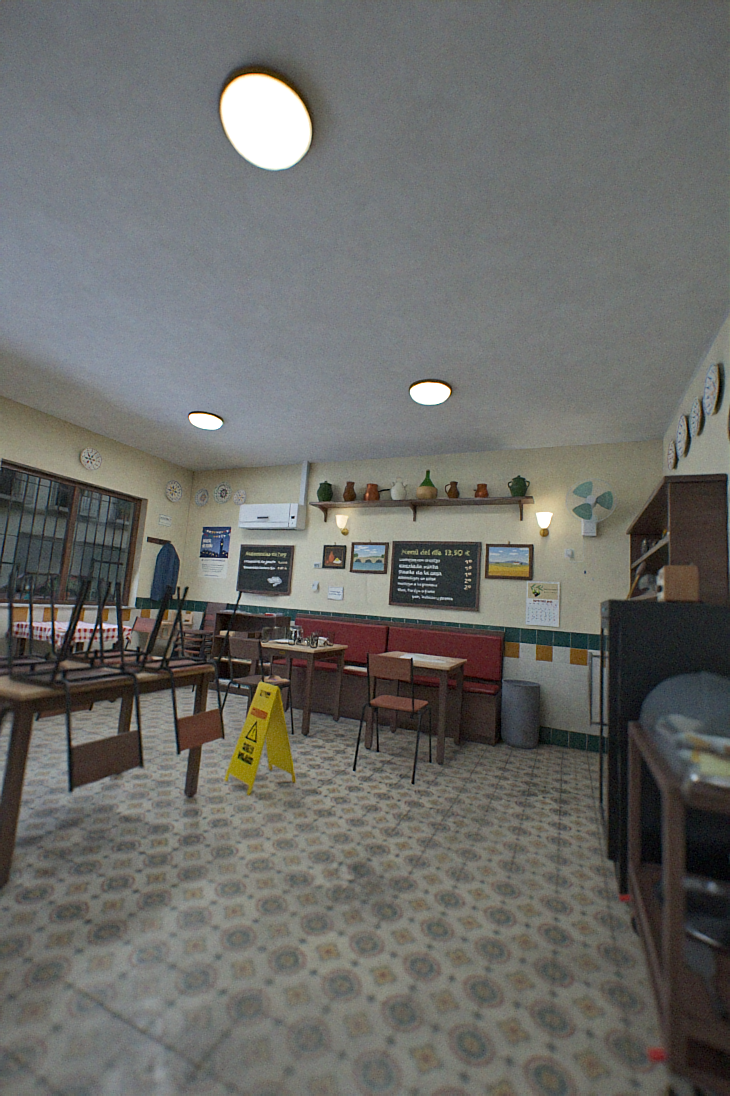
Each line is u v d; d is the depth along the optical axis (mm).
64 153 1871
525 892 1980
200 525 6432
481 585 4761
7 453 4430
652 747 1588
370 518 5382
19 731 1805
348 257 2324
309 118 1642
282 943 1589
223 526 6261
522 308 2617
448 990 1443
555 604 4443
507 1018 1359
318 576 5556
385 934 1668
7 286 2754
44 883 1813
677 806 1161
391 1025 1309
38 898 1725
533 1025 1342
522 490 4548
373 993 1412
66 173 1962
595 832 2585
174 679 2535
